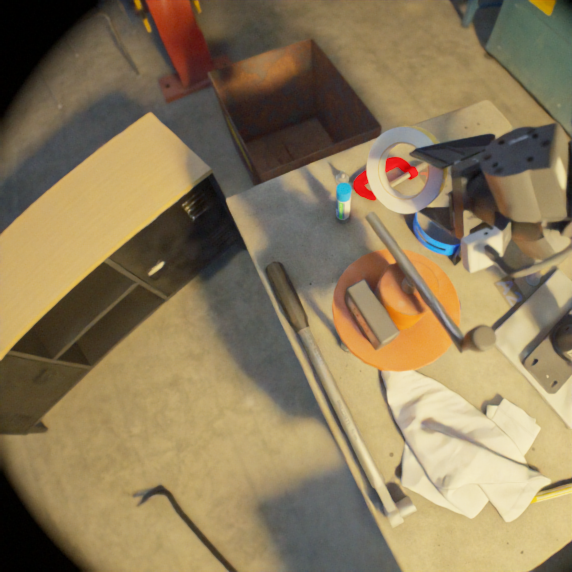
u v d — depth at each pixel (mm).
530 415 511
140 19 1952
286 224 622
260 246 608
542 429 504
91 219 857
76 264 814
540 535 452
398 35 1826
